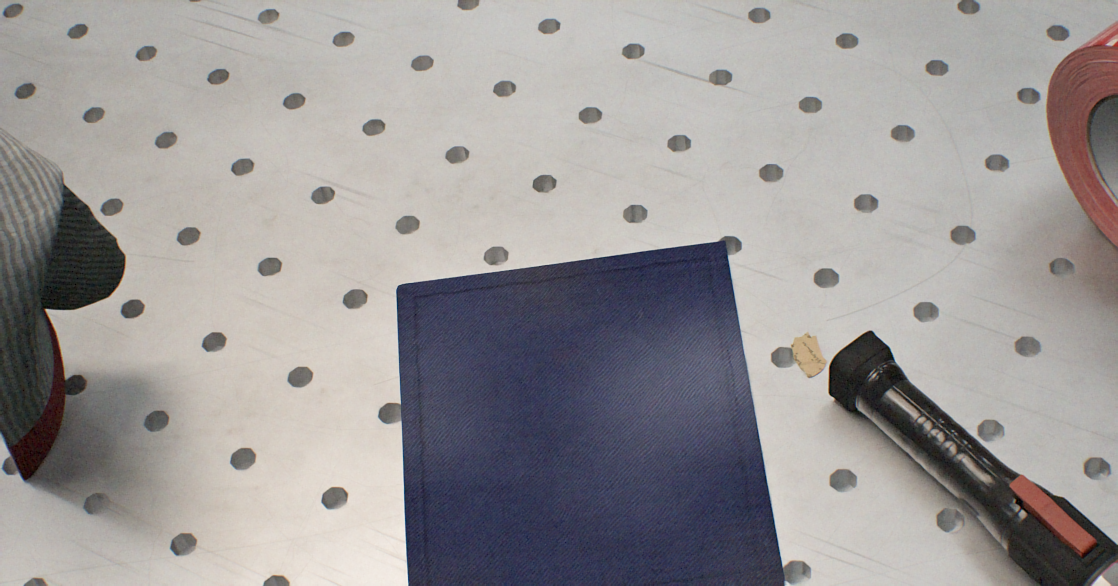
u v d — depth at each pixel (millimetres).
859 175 928
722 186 933
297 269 929
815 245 904
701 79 979
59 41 1054
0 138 710
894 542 800
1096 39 816
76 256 835
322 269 928
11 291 729
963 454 788
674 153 949
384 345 895
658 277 900
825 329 873
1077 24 976
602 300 895
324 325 906
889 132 943
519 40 1011
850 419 841
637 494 827
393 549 825
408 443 857
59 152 998
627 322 886
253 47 1031
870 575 791
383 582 815
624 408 856
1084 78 828
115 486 861
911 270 888
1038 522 758
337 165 969
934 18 989
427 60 1015
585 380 868
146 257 945
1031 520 760
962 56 970
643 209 932
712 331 877
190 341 909
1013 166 921
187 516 847
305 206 954
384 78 1004
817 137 946
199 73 1023
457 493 838
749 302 887
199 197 966
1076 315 861
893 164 930
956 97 953
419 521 831
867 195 920
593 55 998
